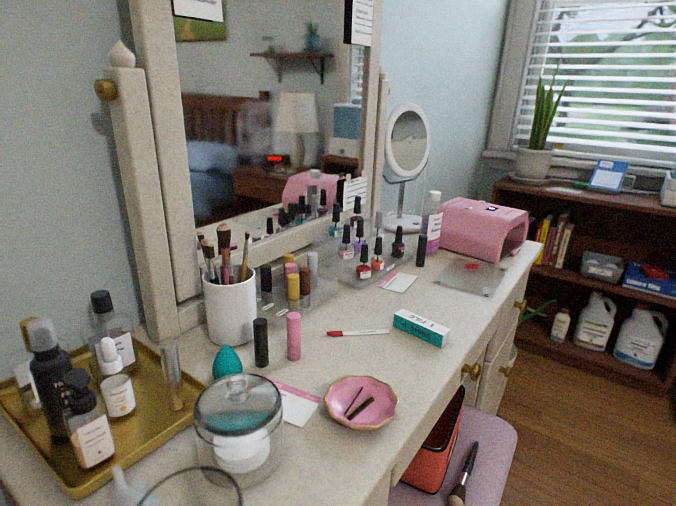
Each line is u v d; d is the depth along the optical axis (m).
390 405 0.507
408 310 0.745
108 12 0.538
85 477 0.412
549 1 1.801
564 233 1.739
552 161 1.844
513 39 1.825
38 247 0.539
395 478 0.534
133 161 0.515
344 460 0.445
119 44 0.481
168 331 0.623
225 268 0.634
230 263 0.572
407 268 0.914
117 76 0.477
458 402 0.875
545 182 1.732
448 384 0.580
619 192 1.666
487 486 0.772
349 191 0.950
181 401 0.498
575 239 1.920
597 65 1.738
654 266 1.673
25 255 0.530
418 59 1.260
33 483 0.409
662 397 1.660
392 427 0.490
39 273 0.548
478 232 0.961
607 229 1.833
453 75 1.509
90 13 0.522
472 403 1.001
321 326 0.687
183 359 0.595
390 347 0.639
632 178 1.658
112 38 0.550
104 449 0.423
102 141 0.572
